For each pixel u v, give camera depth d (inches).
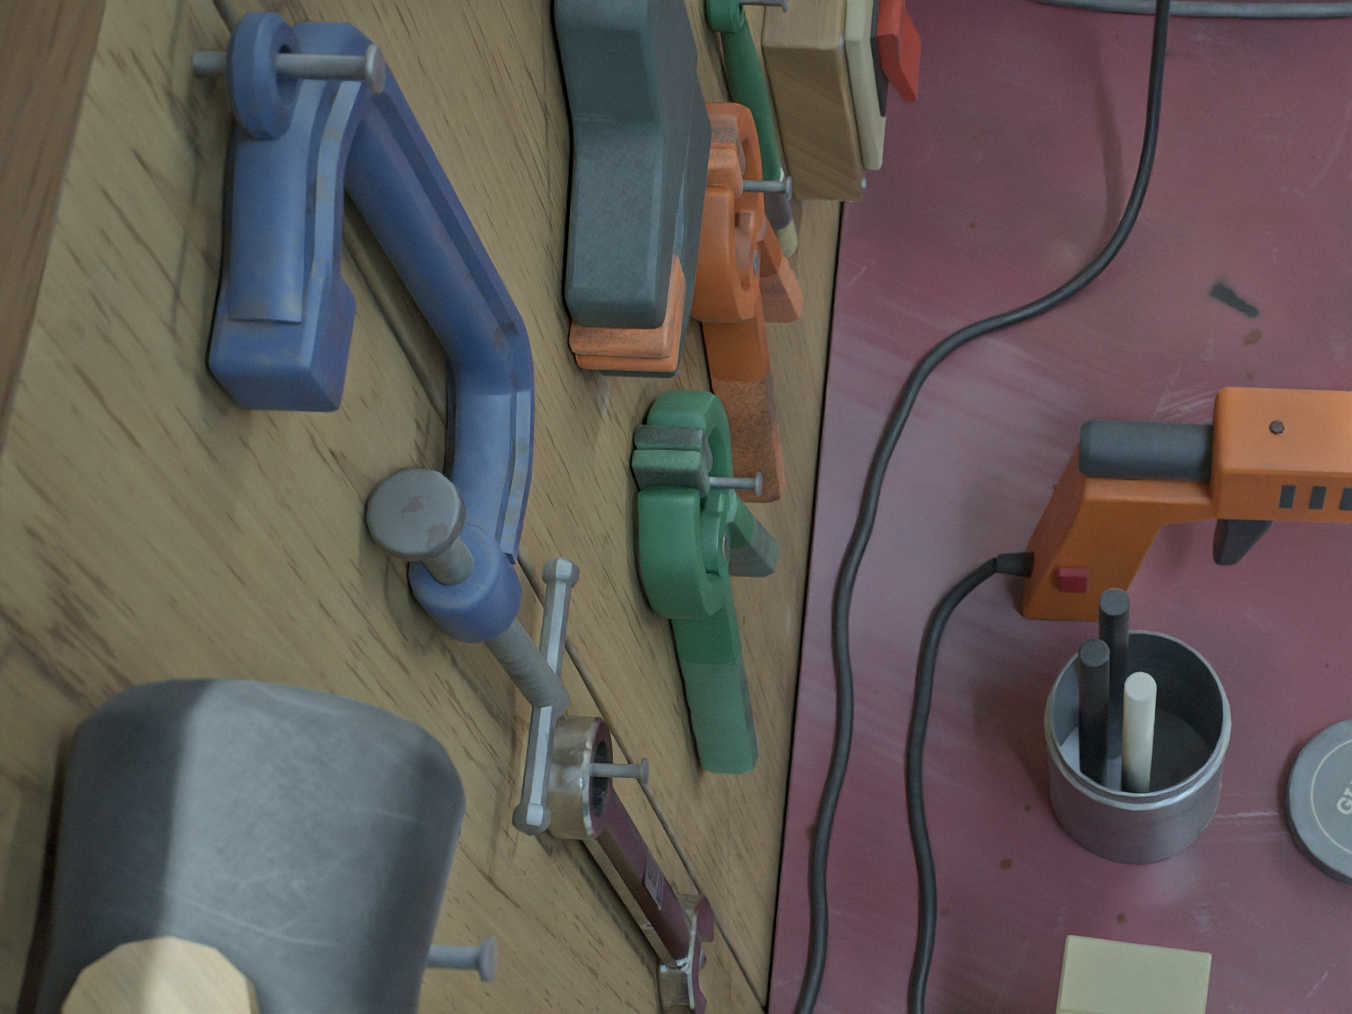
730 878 33.38
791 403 37.39
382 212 15.88
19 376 11.14
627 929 26.51
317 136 13.94
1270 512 34.92
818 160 35.64
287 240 13.75
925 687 38.60
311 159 13.87
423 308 17.31
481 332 17.74
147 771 11.43
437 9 18.12
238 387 13.95
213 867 11.28
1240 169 42.32
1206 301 41.37
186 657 13.80
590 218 22.16
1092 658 32.49
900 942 37.32
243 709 11.51
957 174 42.35
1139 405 40.66
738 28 29.02
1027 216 42.03
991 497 40.07
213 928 11.21
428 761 12.02
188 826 11.32
